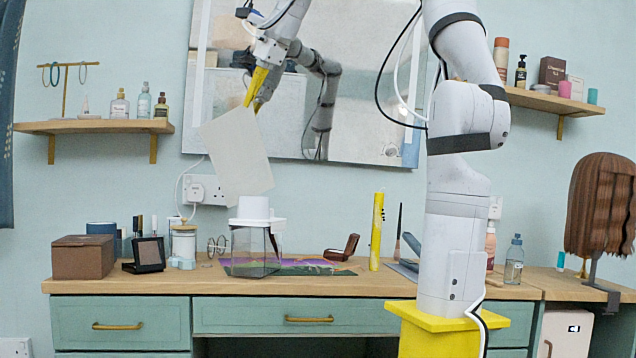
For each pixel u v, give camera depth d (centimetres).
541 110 161.3
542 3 152.3
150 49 124.7
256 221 103.0
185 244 120.6
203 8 122.7
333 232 154.6
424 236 72.3
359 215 155.5
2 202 110.9
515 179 166.9
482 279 72.5
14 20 99.0
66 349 96.4
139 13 120.5
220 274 110.7
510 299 135.4
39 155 123.0
